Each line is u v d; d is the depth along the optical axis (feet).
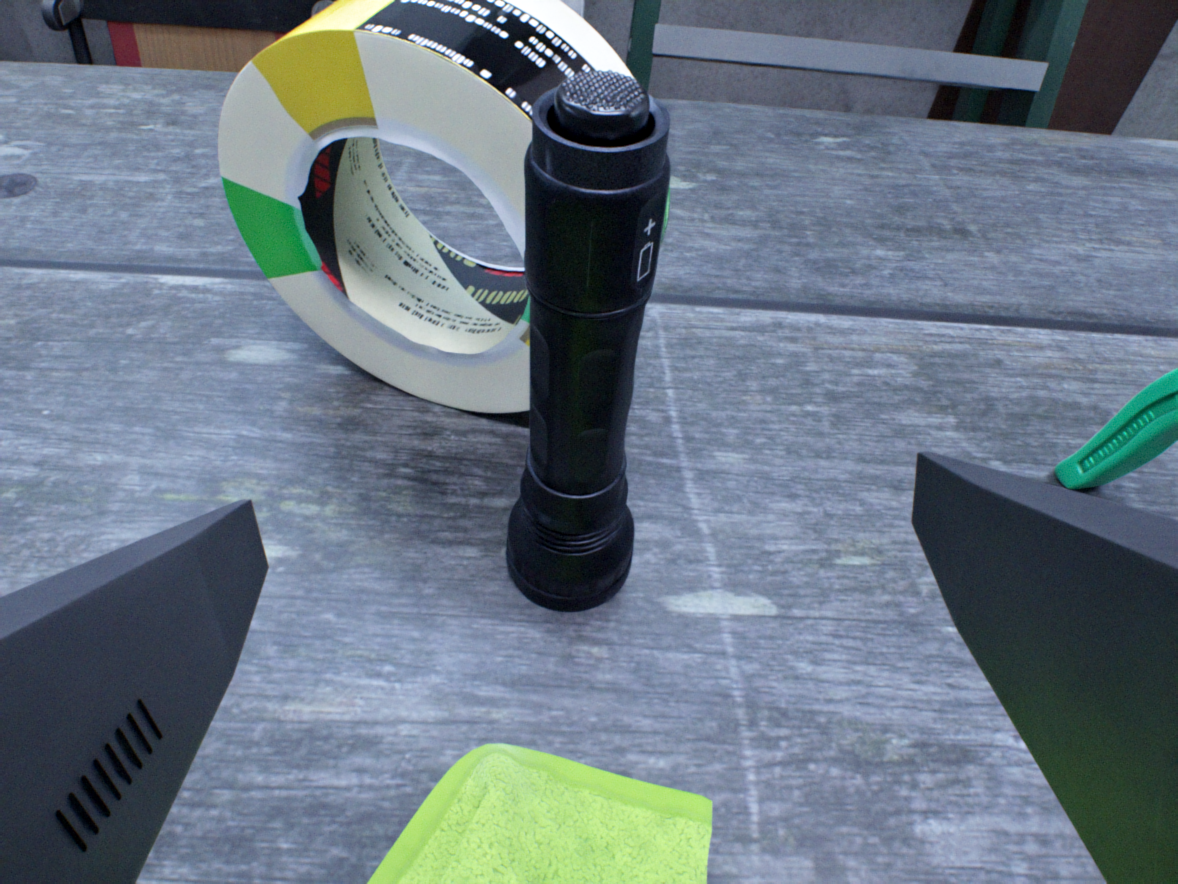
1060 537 0.234
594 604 0.735
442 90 0.600
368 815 0.616
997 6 3.240
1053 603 0.241
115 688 0.243
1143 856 0.215
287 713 0.662
